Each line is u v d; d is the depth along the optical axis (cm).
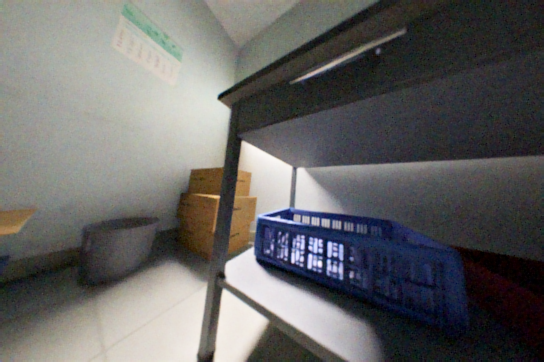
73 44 57.0
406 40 17.2
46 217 52.4
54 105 53.5
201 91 107.8
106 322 34.4
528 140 28.3
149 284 48.3
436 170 51.4
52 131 53.2
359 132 28.8
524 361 16.6
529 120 21.6
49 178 52.8
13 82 46.8
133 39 73.0
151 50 79.8
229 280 28.3
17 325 32.6
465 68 14.1
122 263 50.4
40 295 41.3
